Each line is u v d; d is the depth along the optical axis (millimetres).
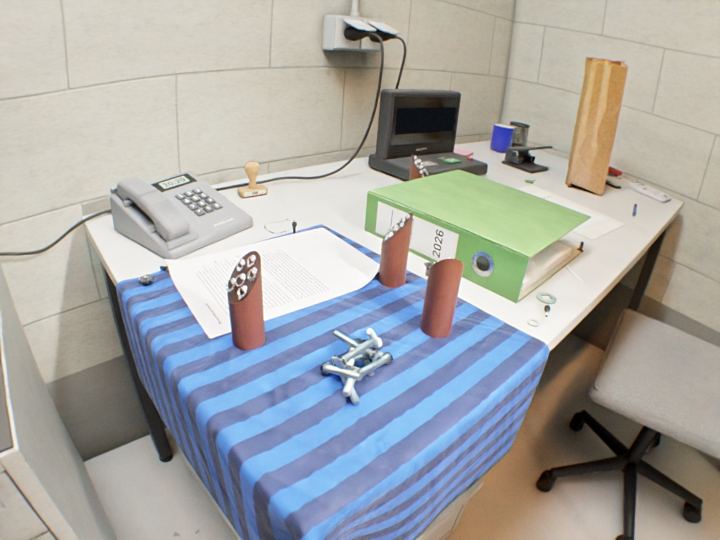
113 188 718
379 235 801
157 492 1041
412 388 468
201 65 916
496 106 1782
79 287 915
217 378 456
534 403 1473
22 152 711
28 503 376
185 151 983
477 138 1776
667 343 1039
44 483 395
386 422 423
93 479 1027
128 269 640
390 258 628
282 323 554
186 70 897
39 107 701
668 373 915
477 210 746
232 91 1000
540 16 1537
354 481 356
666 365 950
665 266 1466
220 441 387
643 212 1116
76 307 926
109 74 778
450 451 437
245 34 953
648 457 1224
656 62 1267
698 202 1305
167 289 600
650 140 1383
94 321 973
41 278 836
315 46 1098
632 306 1504
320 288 634
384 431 412
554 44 1540
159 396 562
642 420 822
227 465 388
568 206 1067
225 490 438
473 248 664
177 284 612
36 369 785
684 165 1310
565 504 1090
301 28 1046
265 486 344
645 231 976
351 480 357
